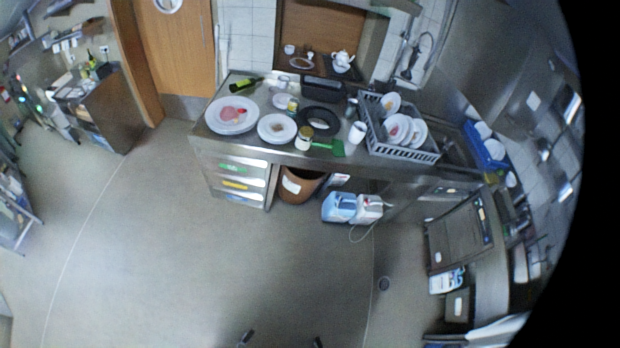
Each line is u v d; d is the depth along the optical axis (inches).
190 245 51.13
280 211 60.08
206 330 31.89
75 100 48.75
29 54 45.22
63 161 70.34
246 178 44.42
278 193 64.98
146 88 75.79
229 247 51.37
